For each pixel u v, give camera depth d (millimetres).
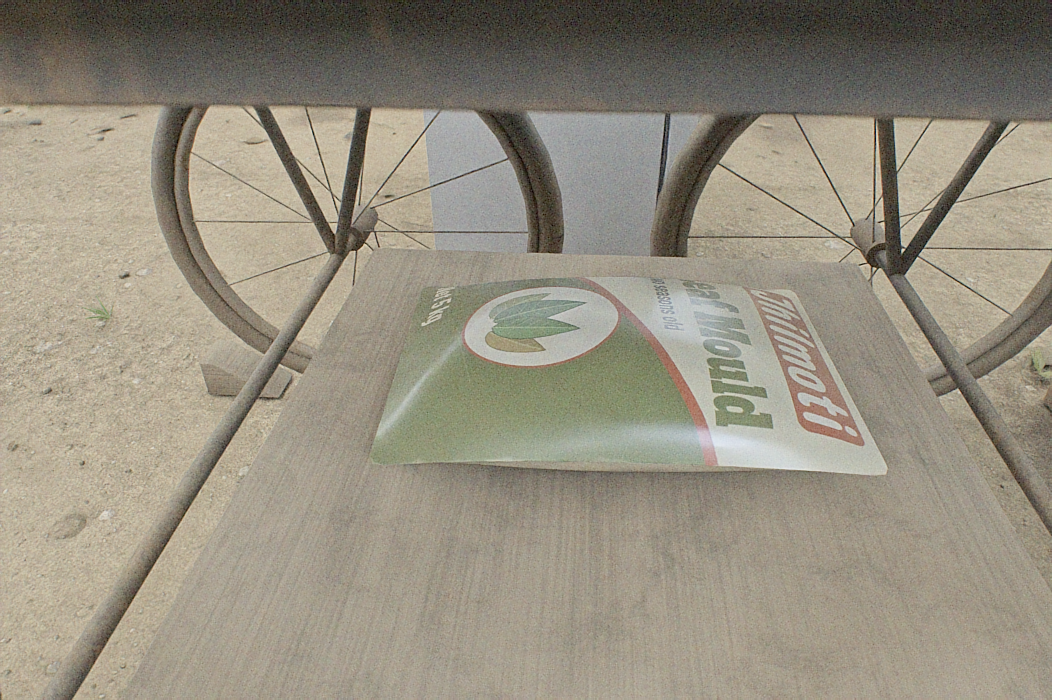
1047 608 488
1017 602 492
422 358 623
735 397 549
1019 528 974
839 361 723
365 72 164
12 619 874
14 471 1083
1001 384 1237
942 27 148
